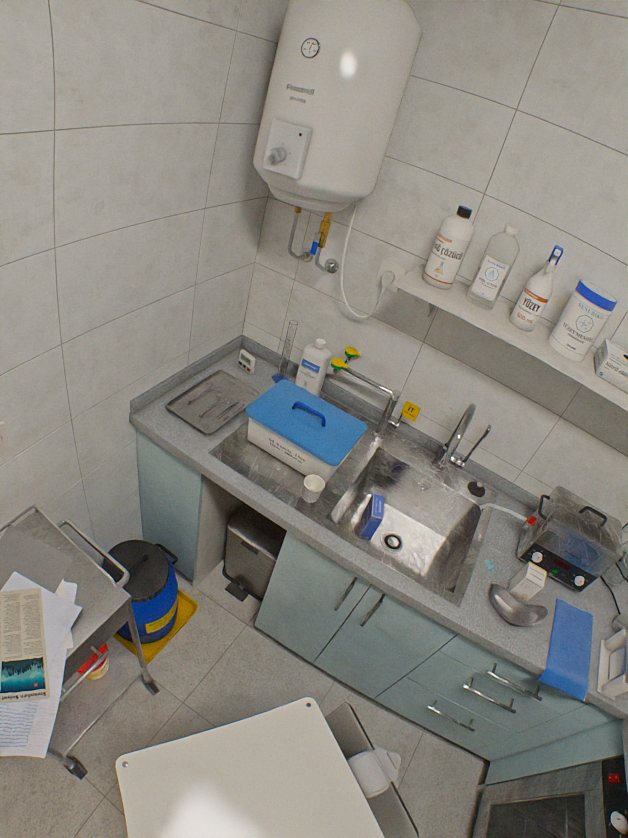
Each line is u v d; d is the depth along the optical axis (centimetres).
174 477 147.4
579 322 99.7
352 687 170.8
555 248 95.5
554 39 82.9
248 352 179.8
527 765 122.0
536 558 121.8
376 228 132.0
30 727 71.9
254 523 176.2
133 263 108.4
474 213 115.2
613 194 93.2
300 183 101.2
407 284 113.5
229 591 189.9
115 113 77.7
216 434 141.2
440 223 121.5
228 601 190.0
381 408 163.2
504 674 113.2
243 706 155.1
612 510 132.8
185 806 65.4
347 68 82.8
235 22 87.5
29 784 113.9
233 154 117.7
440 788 141.2
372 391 161.7
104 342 113.6
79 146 75.3
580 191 97.4
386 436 159.6
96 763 123.8
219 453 135.2
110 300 107.9
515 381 132.4
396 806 76.8
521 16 83.7
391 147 117.0
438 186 116.4
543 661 102.4
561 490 123.9
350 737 92.5
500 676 109.2
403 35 80.3
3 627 82.4
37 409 102.1
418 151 113.9
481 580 120.4
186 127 96.9
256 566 178.2
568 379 122.9
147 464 153.2
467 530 145.7
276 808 68.6
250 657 172.2
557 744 115.5
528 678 109.1
